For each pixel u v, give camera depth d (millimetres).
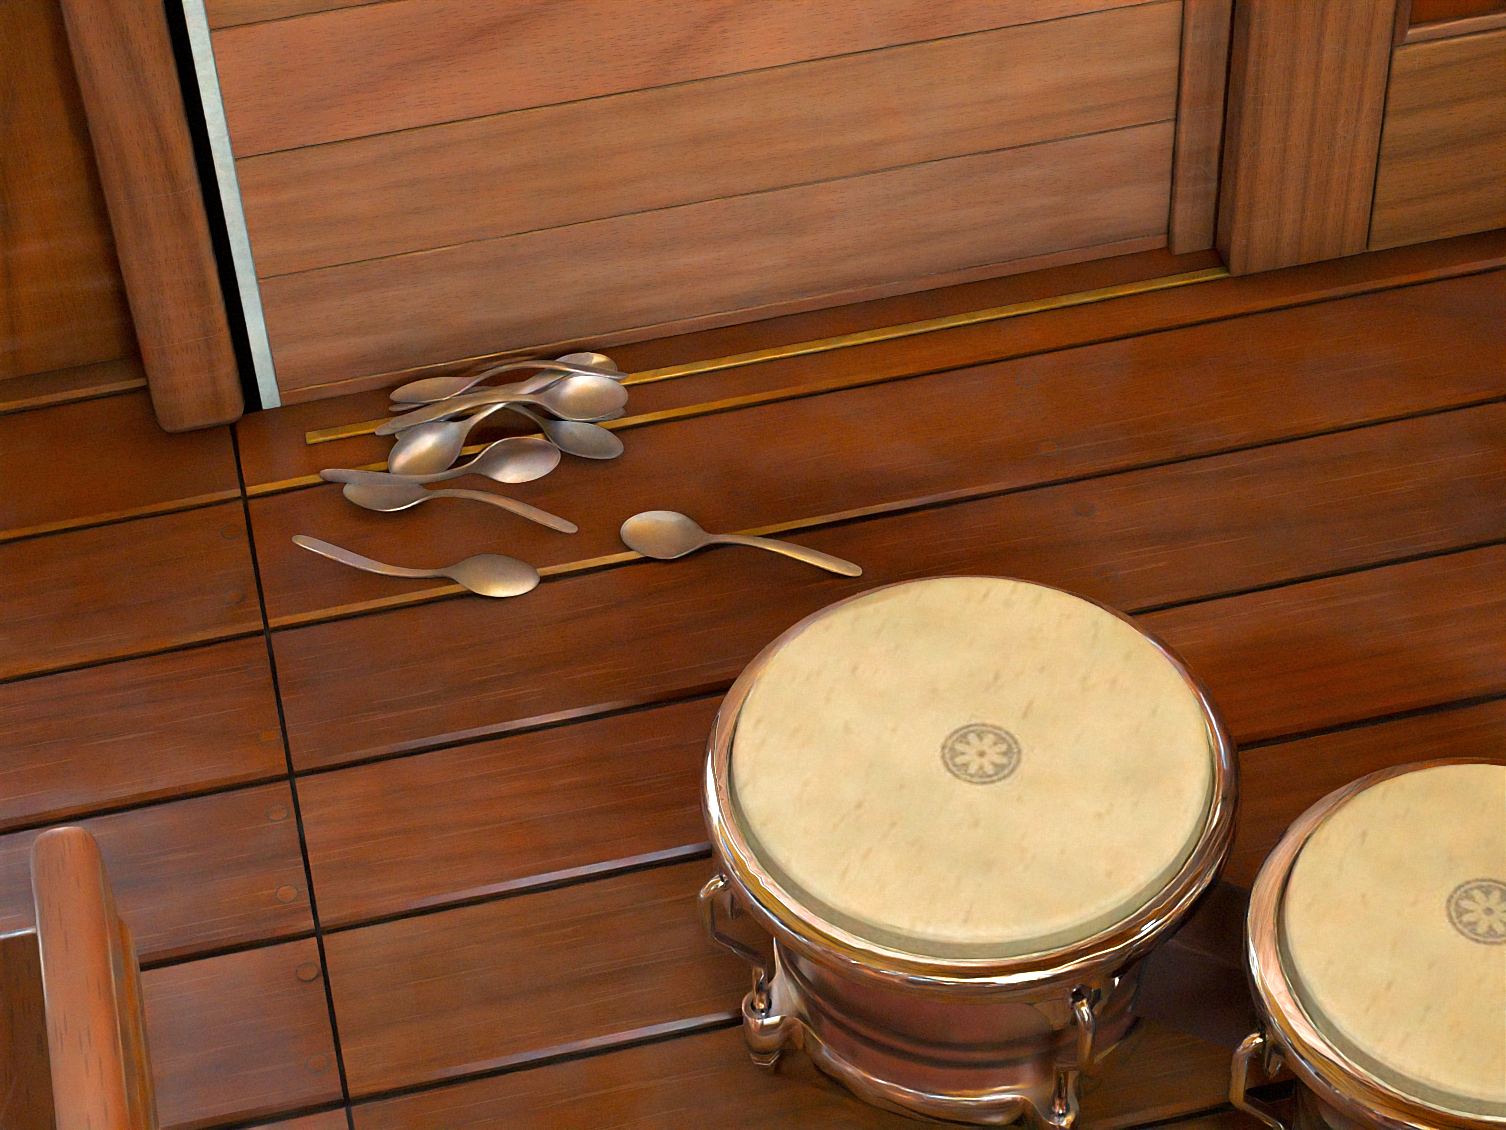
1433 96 1961
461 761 1801
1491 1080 1411
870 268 2022
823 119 1932
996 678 1576
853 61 1907
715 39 1875
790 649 1594
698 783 1785
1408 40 1930
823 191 1971
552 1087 1655
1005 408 1972
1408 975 1450
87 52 1774
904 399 1981
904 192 1985
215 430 1986
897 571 1886
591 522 1921
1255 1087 1639
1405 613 1849
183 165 1841
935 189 1989
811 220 1984
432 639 1863
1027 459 1942
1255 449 1941
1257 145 1957
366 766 1802
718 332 2028
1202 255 2059
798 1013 1624
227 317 1935
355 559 1892
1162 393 1976
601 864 1750
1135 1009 1593
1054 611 1604
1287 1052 1450
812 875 1500
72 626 1880
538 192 1924
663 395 1992
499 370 1964
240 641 1868
